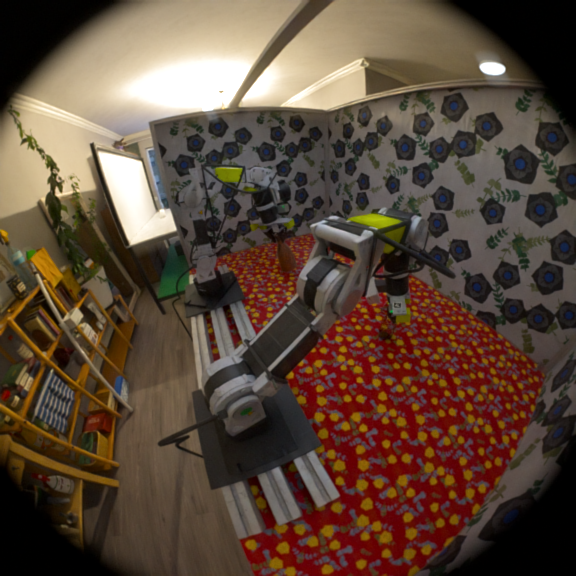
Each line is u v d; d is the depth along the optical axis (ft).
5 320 1.402
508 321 1.266
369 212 2.760
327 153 3.044
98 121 5.330
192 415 3.636
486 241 1.343
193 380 4.389
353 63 4.656
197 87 5.852
